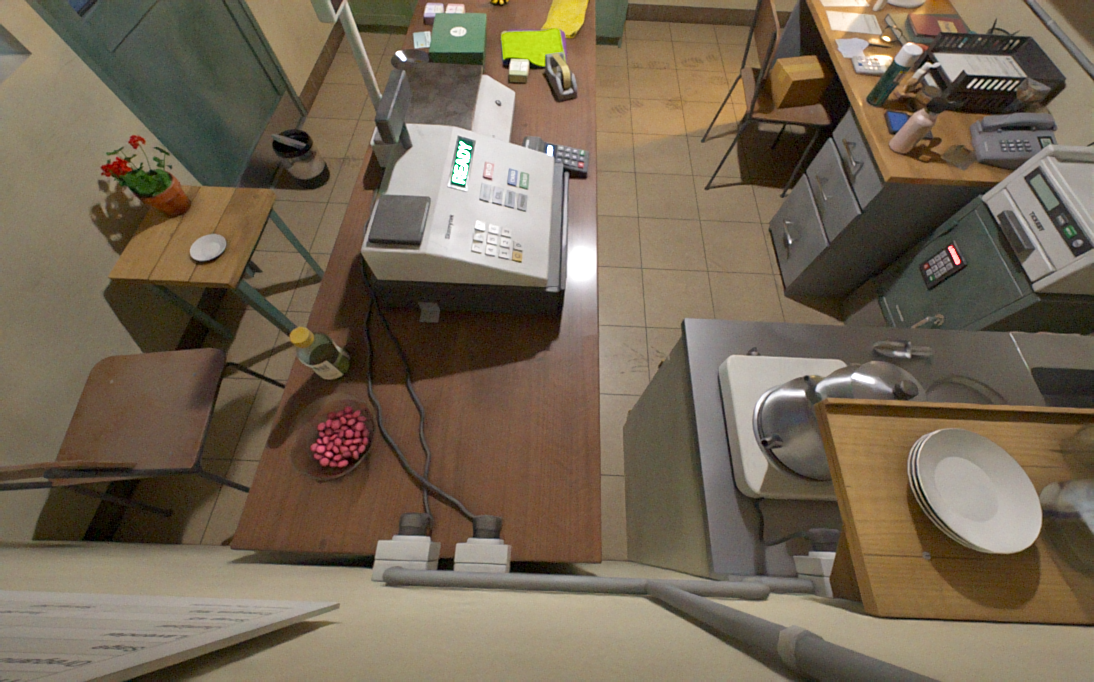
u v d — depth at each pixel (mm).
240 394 1737
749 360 852
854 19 1785
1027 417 460
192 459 1189
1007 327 1313
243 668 174
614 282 2041
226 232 1467
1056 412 456
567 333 903
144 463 1180
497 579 465
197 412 1249
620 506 1585
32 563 573
